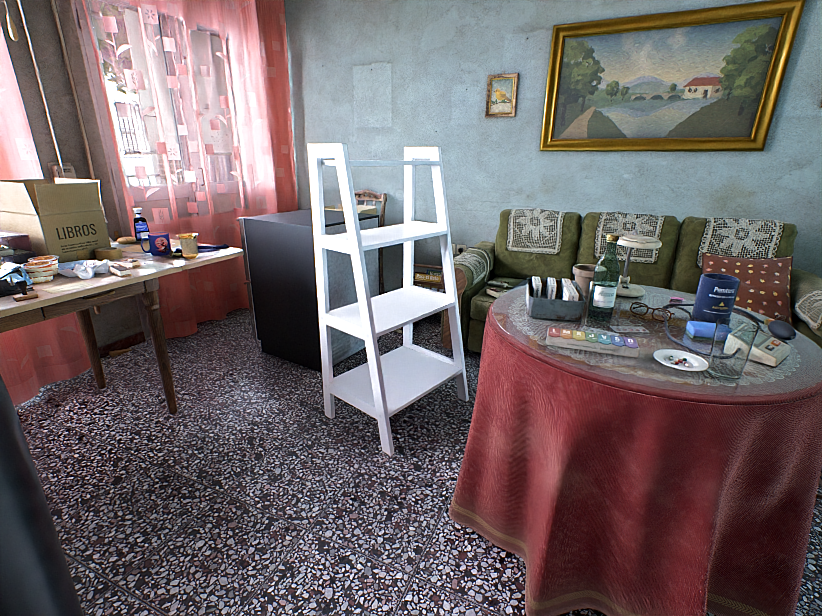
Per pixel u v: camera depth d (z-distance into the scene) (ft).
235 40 10.066
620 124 8.921
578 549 3.825
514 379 3.937
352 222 5.403
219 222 10.543
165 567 4.418
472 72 9.847
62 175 7.635
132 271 5.960
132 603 4.071
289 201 12.432
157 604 4.063
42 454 6.037
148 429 6.587
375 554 4.575
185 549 4.616
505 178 10.231
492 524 4.602
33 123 7.296
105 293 5.681
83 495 5.328
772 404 3.063
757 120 7.982
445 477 5.671
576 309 4.302
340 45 10.969
